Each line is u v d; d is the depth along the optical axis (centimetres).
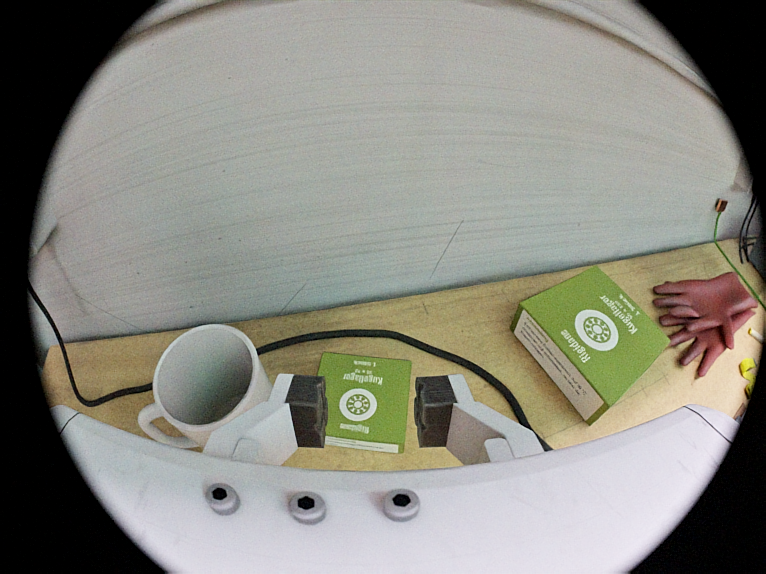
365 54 21.1
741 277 41.2
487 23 20.5
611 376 24.4
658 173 35.6
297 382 9.5
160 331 34.2
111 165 19.8
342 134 25.4
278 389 9.1
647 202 39.1
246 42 17.8
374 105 24.3
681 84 25.2
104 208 22.0
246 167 25.0
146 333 33.8
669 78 24.7
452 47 21.8
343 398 25.3
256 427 7.4
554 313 29.9
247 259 31.2
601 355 26.1
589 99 26.7
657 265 42.5
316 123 24.2
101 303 28.6
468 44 21.8
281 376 9.7
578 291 32.1
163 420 24.0
